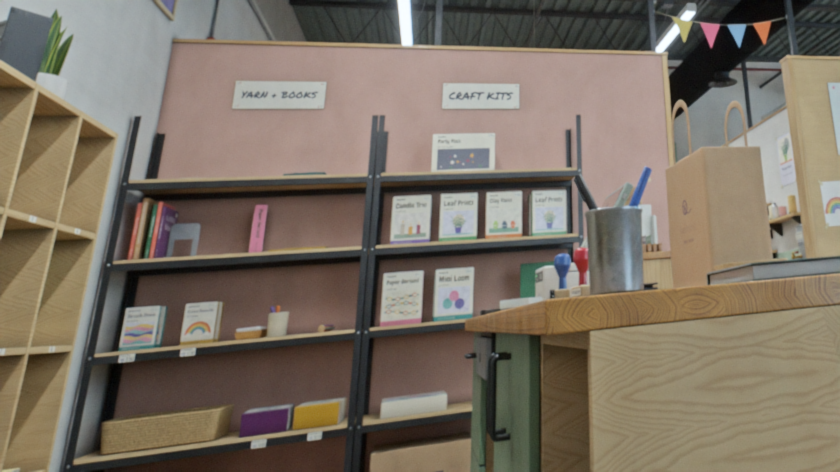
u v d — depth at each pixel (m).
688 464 0.777
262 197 3.786
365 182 3.661
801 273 0.949
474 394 2.337
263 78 4.002
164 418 3.102
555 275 2.283
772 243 6.697
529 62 4.536
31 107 1.933
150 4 3.599
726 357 0.831
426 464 3.336
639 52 4.797
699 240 1.547
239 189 3.695
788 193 6.438
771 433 0.817
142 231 3.339
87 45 2.979
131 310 3.236
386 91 4.191
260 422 3.200
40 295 2.021
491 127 4.313
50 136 2.156
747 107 7.476
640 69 4.768
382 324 3.511
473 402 2.367
